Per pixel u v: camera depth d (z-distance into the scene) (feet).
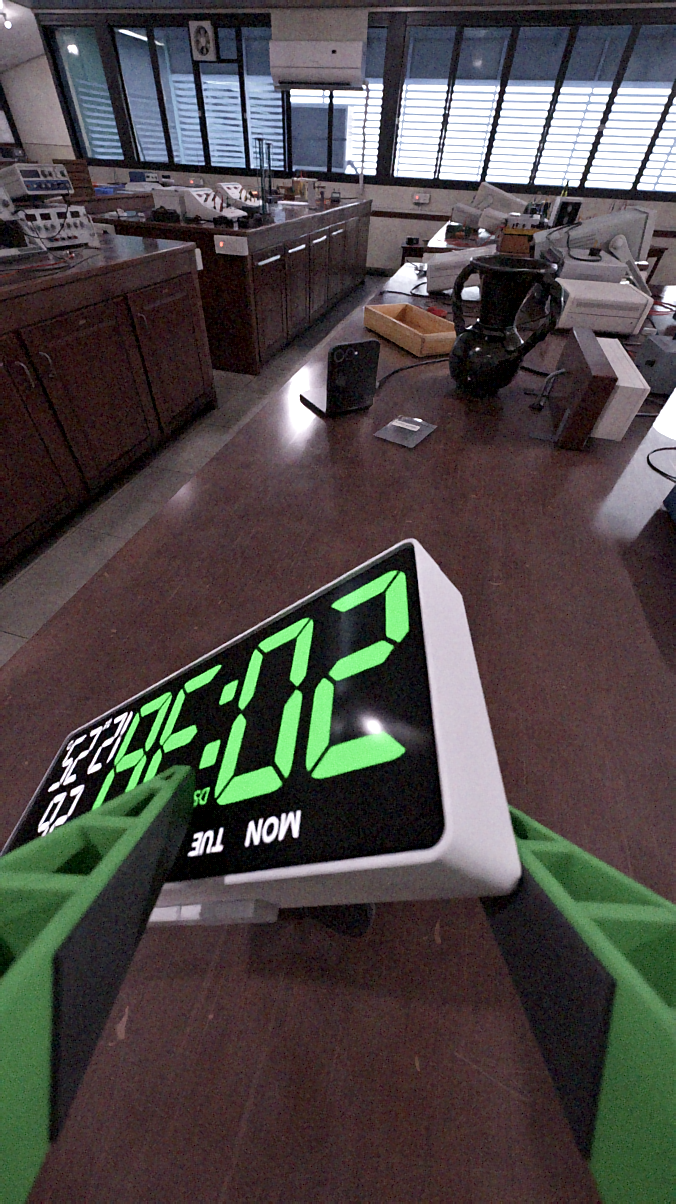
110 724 0.556
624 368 2.365
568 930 0.174
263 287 10.111
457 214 10.299
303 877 0.215
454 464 2.279
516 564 1.721
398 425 2.468
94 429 6.233
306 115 18.696
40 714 1.193
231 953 0.852
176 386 7.866
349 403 2.610
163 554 1.684
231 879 0.241
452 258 4.941
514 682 1.325
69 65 19.473
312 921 0.892
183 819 0.281
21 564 5.752
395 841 0.194
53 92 32.809
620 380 2.226
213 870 0.263
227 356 10.845
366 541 1.789
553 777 1.122
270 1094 0.727
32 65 32.075
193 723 0.399
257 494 2.007
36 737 1.147
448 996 0.820
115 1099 0.718
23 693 1.237
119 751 0.480
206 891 0.265
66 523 6.401
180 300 7.423
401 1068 0.754
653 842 1.023
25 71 32.431
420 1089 0.738
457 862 0.179
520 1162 0.689
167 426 7.885
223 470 2.148
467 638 0.314
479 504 2.017
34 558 5.845
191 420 8.965
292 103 18.544
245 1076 0.740
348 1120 0.711
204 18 16.929
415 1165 0.682
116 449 6.755
